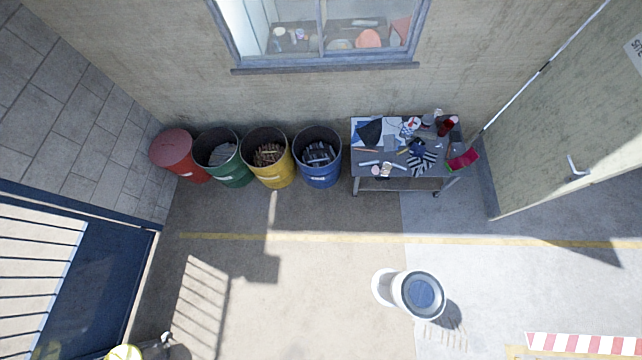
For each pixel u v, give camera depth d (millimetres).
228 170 2264
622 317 1918
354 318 2058
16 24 1379
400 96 2017
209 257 2364
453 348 1919
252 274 2268
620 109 1214
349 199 2497
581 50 1426
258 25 2286
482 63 1685
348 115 2278
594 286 2018
